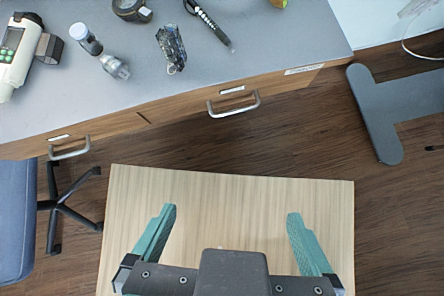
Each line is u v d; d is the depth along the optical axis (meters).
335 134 1.081
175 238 0.427
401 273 0.923
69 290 0.977
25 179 0.645
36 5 0.357
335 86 1.138
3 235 0.600
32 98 0.316
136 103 0.303
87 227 1.040
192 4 0.323
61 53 0.324
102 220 1.045
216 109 1.140
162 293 0.090
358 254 0.950
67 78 0.320
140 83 0.310
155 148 1.112
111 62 0.289
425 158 1.029
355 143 1.065
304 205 0.428
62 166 1.117
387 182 1.014
